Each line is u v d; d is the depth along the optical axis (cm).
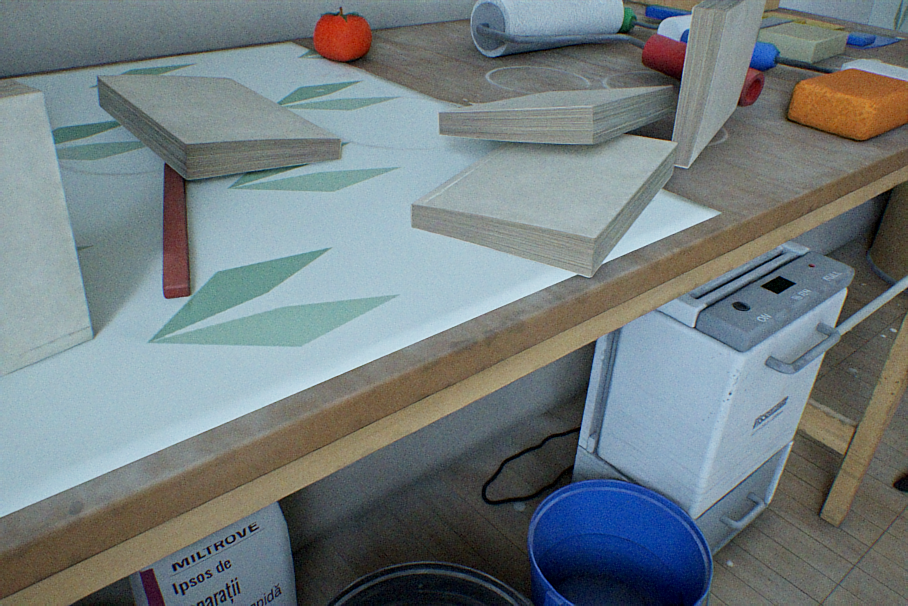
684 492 105.8
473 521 128.1
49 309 29.0
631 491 107.0
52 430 26.5
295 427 27.7
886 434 152.8
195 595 87.5
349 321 33.5
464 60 76.1
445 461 137.8
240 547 90.6
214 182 46.2
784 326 96.6
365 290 35.9
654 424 106.3
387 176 48.3
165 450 25.9
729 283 101.7
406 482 132.6
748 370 94.6
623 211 40.7
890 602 117.0
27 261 27.5
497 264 38.8
